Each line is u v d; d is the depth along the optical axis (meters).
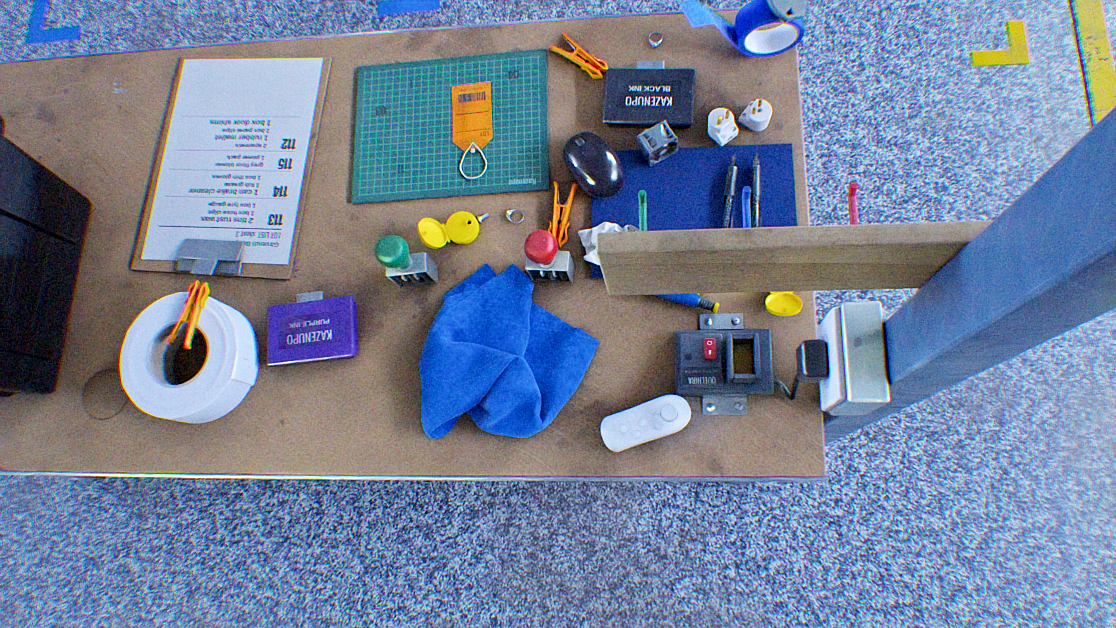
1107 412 1.577
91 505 1.789
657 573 1.608
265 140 1.078
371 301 1.008
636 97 1.010
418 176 1.038
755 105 0.979
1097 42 1.766
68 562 1.763
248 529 1.732
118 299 1.053
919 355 0.616
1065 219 0.382
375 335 0.996
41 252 0.991
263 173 1.066
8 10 2.172
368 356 0.991
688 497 1.637
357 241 1.031
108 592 1.736
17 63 1.171
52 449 1.013
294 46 1.116
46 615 1.740
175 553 1.739
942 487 1.581
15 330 0.940
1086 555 1.518
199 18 2.081
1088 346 1.612
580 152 0.978
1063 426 1.581
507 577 1.642
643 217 0.628
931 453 1.600
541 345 0.962
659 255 0.552
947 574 1.542
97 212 1.090
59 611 1.738
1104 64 1.752
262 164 1.070
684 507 1.633
